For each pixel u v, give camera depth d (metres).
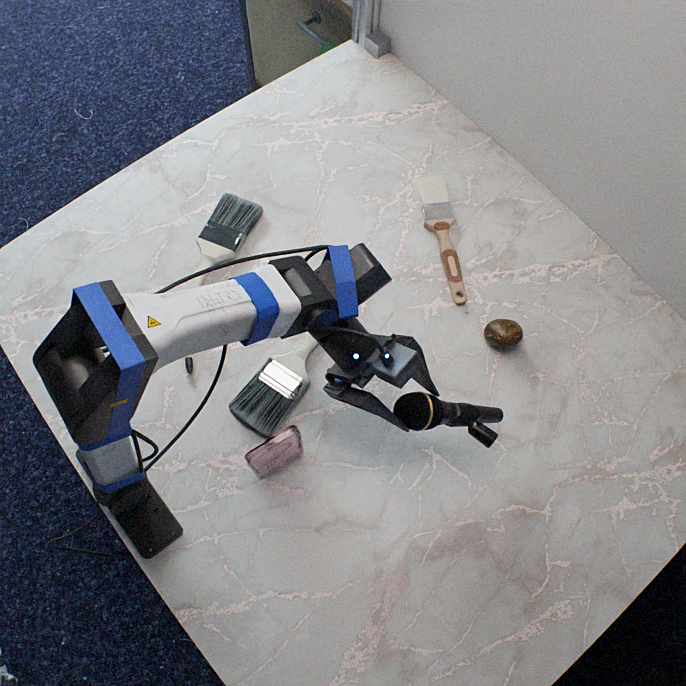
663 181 0.860
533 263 1.029
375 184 1.081
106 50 2.274
